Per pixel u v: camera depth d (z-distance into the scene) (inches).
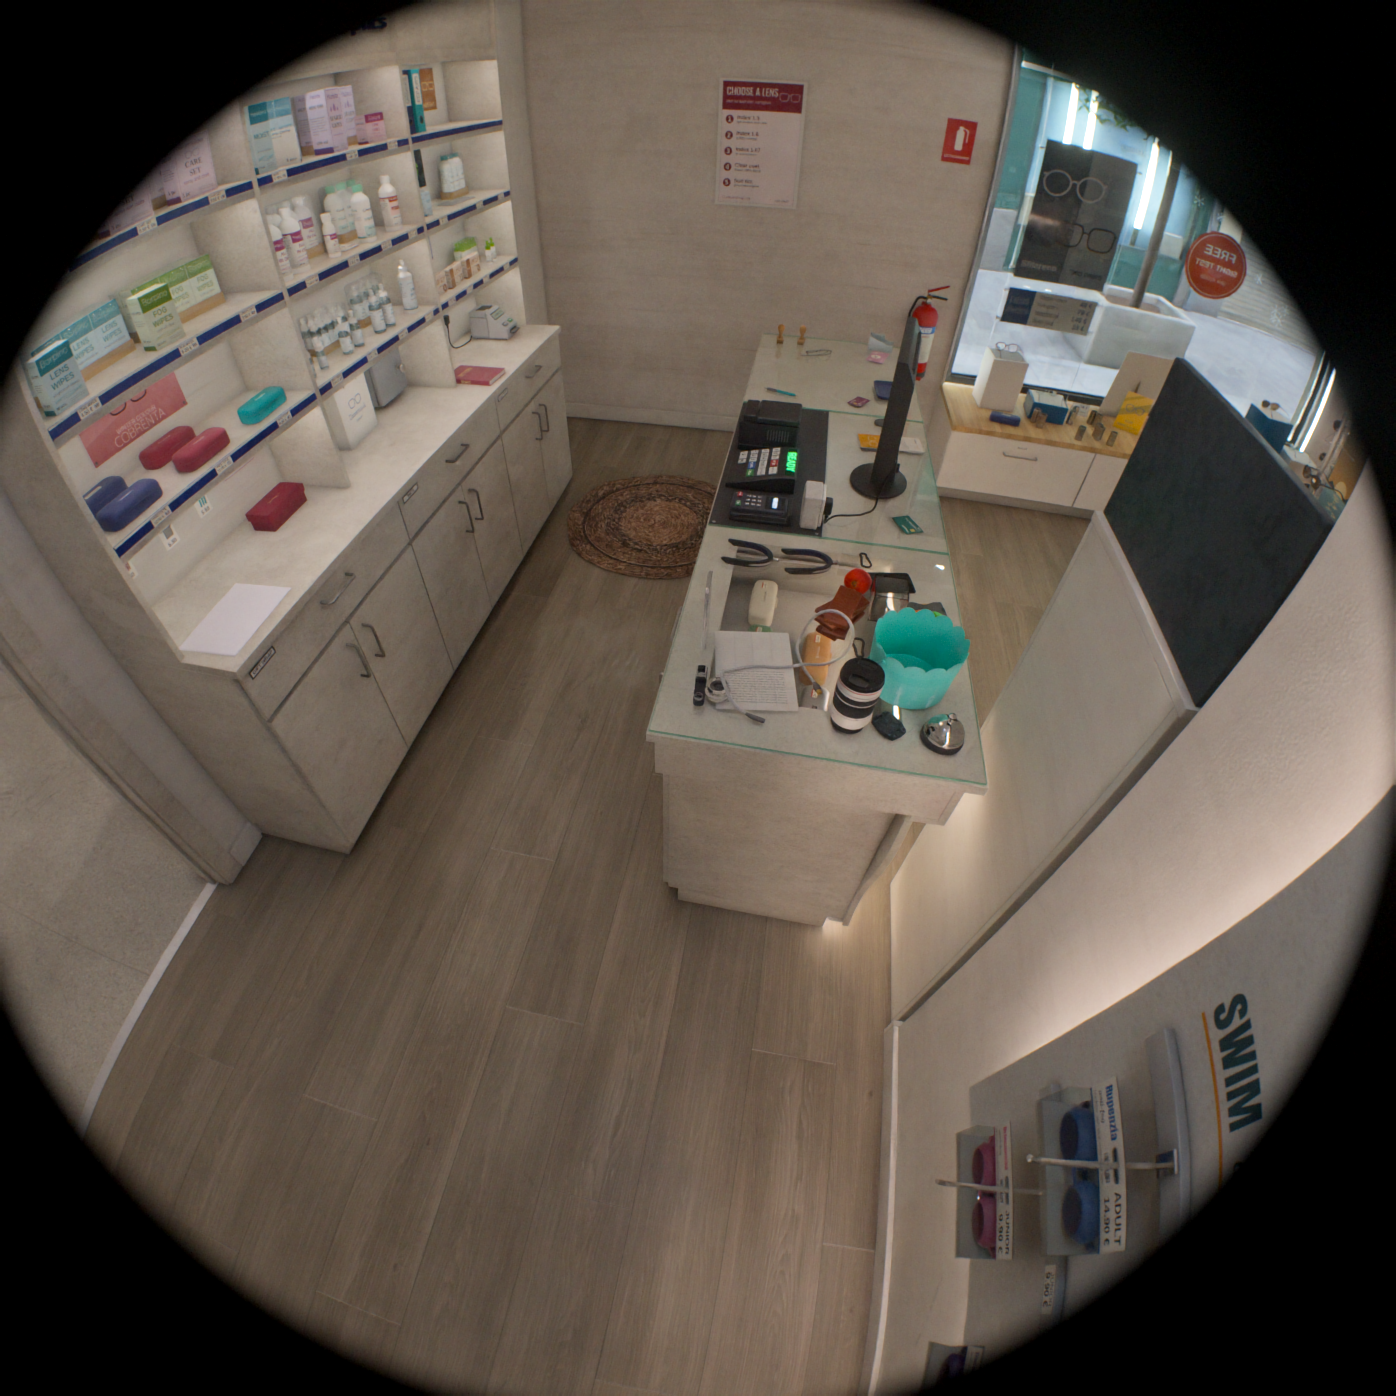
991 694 102.23
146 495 50.61
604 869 81.21
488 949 74.06
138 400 55.05
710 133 117.46
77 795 86.74
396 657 82.73
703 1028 68.42
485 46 82.53
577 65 111.37
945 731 47.21
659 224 132.26
